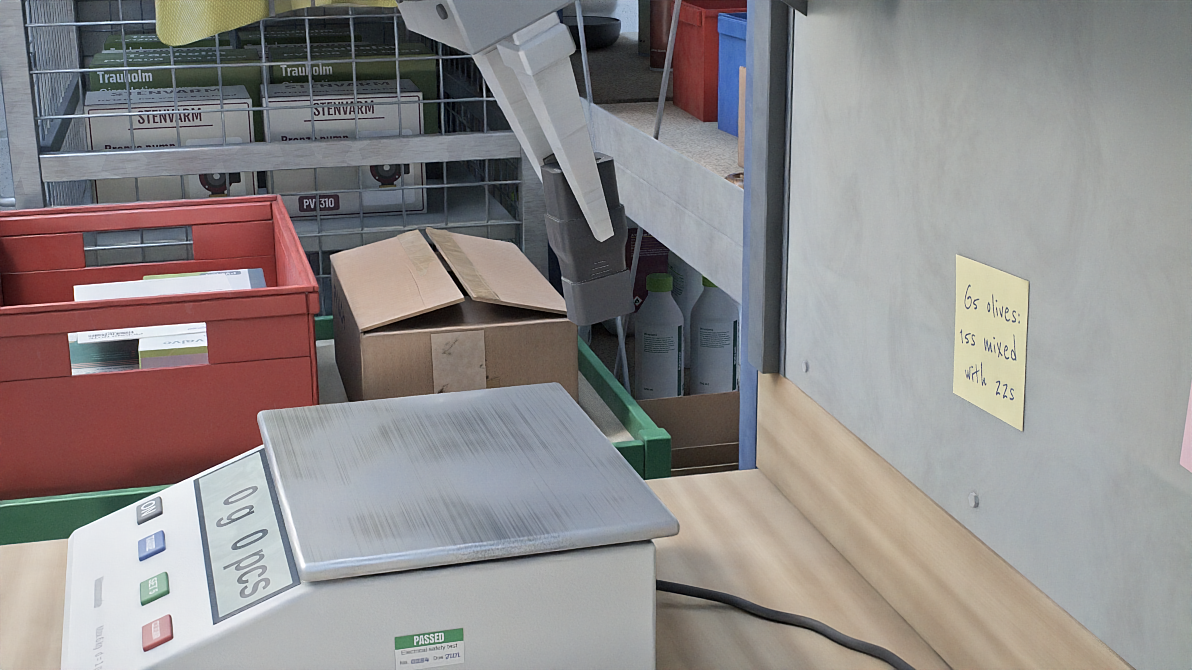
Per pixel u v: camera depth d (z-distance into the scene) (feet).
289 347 4.544
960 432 2.869
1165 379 2.241
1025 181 2.576
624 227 2.249
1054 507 2.567
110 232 6.288
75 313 4.347
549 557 2.792
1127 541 2.368
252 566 2.838
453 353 4.806
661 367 7.551
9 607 3.283
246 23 5.675
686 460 5.923
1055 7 2.447
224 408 4.544
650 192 5.059
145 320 4.400
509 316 4.896
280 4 5.760
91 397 4.439
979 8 2.680
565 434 3.222
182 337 4.743
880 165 3.114
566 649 2.845
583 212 2.201
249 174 6.367
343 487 2.961
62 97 7.773
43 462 4.454
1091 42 2.358
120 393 4.457
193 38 5.682
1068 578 2.542
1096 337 2.406
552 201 2.227
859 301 3.266
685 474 5.713
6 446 4.416
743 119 5.269
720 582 3.362
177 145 6.265
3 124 8.953
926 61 2.887
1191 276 2.164
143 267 5.627
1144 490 2.314
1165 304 2.227
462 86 7.575
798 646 3.087
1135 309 2.300
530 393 3.471
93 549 3.176
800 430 3.662
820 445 3.548
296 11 9.163
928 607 3.066
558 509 2.852
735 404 6.539
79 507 4.333
